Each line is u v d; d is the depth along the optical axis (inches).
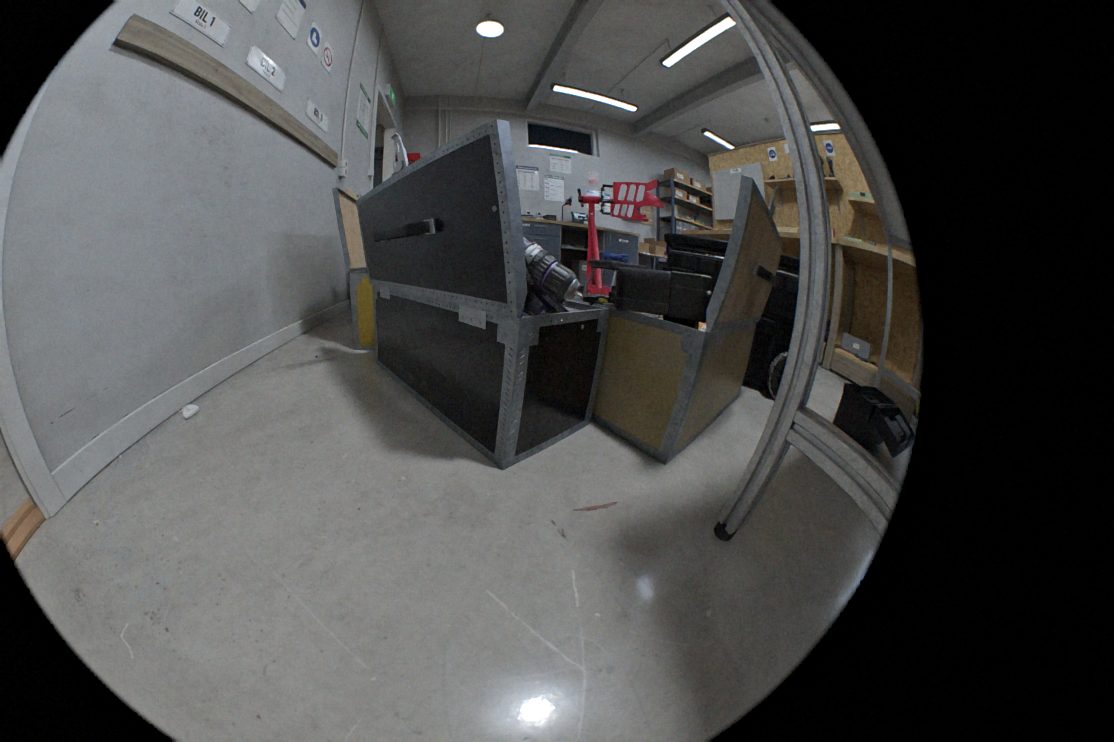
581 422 22.21
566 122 135.37
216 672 3.48
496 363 17.43
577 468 17.76
